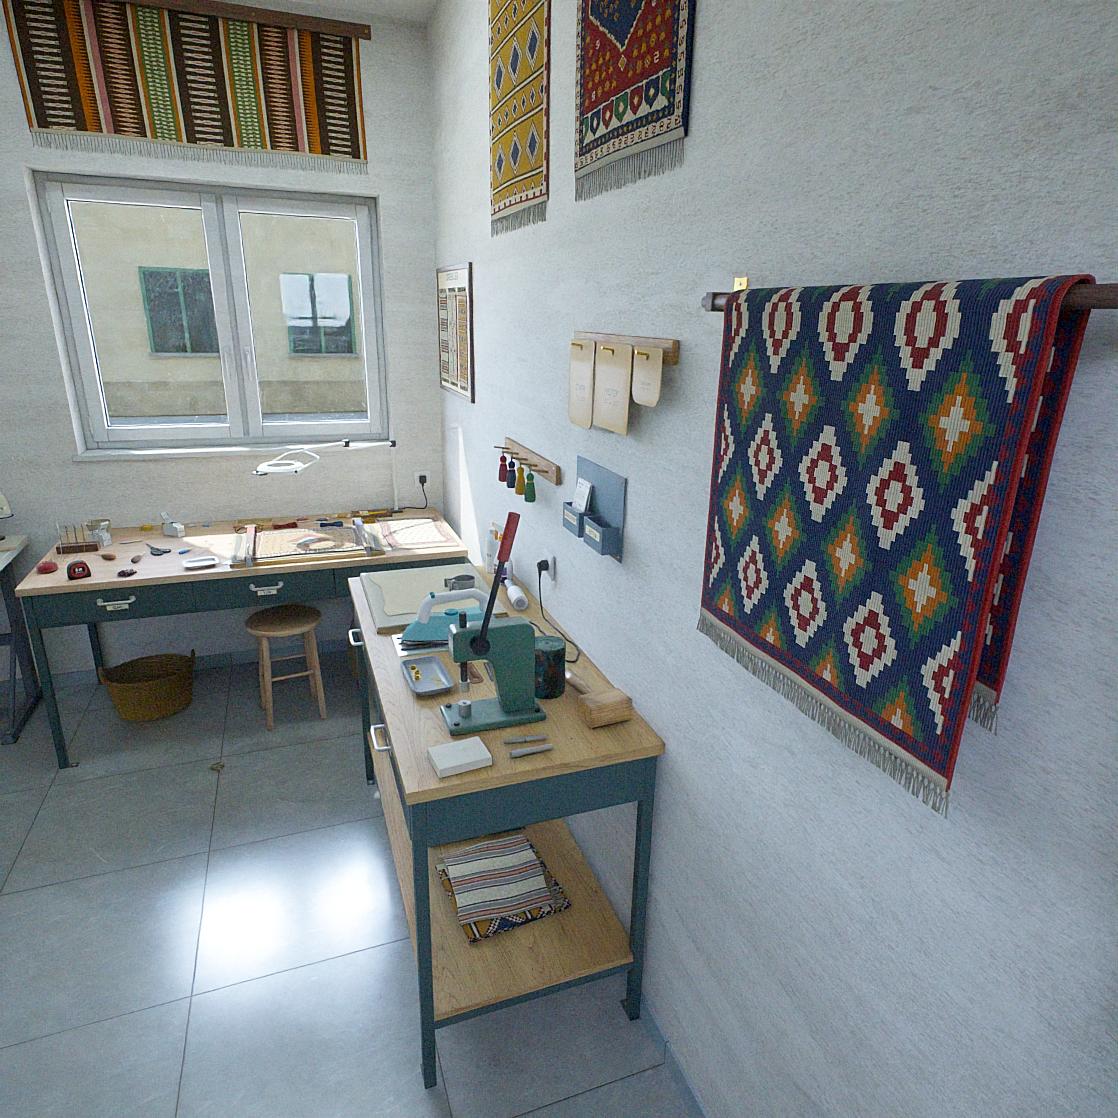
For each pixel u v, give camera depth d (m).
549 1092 1.814
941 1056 1.026
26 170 3.079
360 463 3.827
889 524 0.921
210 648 3.852
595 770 1.699
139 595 2.919
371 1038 1.937
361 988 2.076
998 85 0.820
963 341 0.802
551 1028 1.972
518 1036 1.949
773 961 1.393
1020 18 0.792
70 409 3.332
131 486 3.501
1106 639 0.762
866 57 0.990
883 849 1.091
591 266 1.887
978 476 0.799
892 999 1.105
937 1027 1.028
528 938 1.973
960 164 0.871
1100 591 0.763
